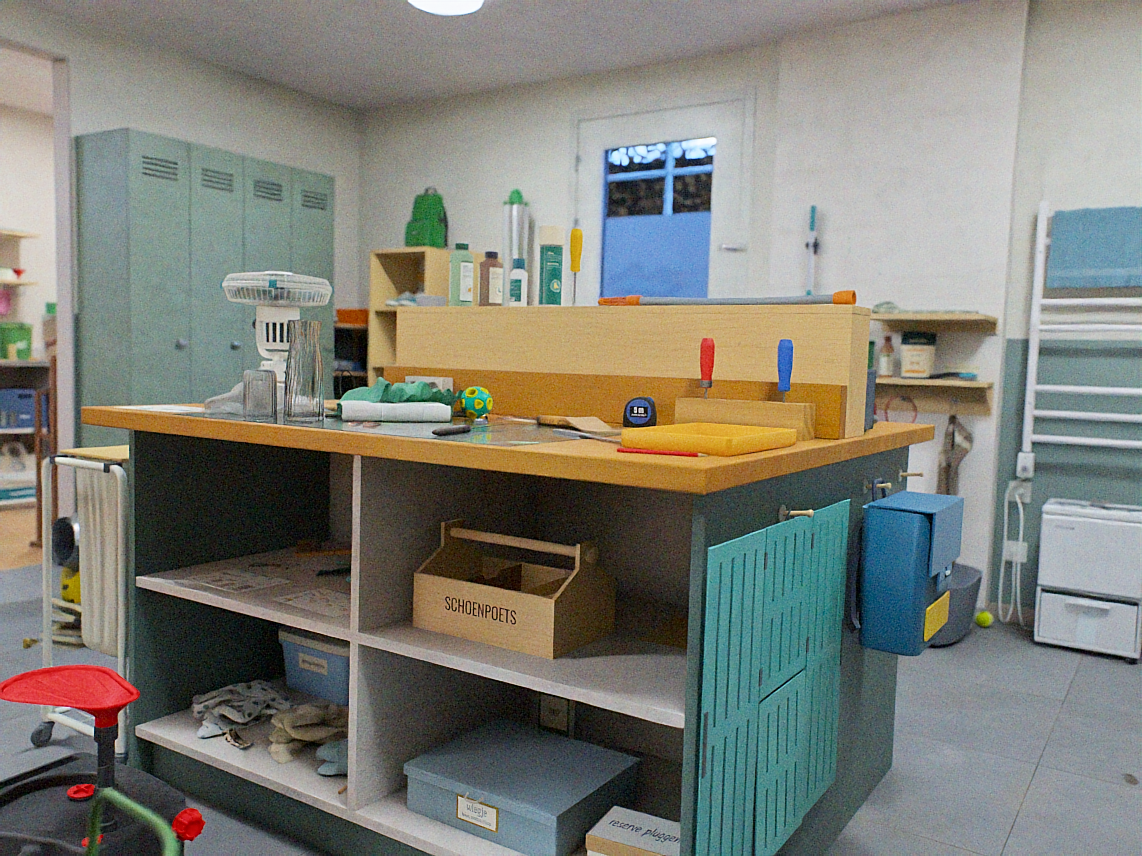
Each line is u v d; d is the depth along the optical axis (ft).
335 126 18.894
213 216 15.139
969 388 12.915
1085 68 12.358
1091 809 7.603
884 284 13.520
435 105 18.287
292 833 6.755
